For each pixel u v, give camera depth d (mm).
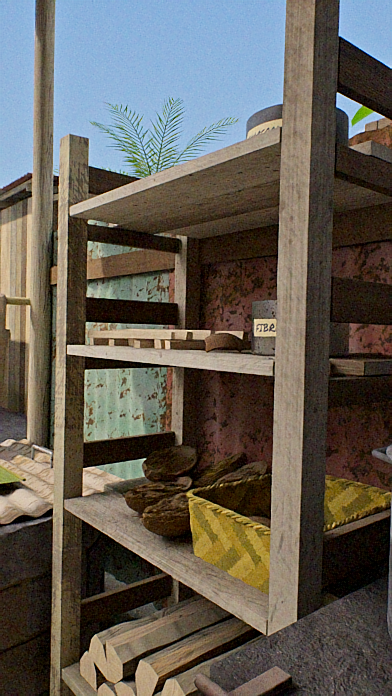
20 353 5450
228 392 1378
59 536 1222
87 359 1271
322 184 674
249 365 743
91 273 1916
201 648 1044
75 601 1239
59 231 1225
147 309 1376
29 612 1271
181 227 1285
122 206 1085
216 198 1002
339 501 1036
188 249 1416
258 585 799
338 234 1085
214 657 1074
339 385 712
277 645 552
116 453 1332
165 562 900
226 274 1378
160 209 1103
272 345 837
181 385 1429
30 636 1281
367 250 1060
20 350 5451
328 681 497
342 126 831
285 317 688
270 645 552
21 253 5434
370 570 876
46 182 2178
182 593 1447
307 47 661
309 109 658
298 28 673
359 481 1073
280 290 695
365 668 518
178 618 1173
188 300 1423
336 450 1124
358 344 1071
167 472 1206
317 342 678
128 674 1047
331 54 675
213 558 878
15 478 1524
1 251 5901
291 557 680
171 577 1463
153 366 1395
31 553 1267
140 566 1702
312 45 655
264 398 1272
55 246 2203
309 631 580
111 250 1840
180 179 882
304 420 667
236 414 1363
